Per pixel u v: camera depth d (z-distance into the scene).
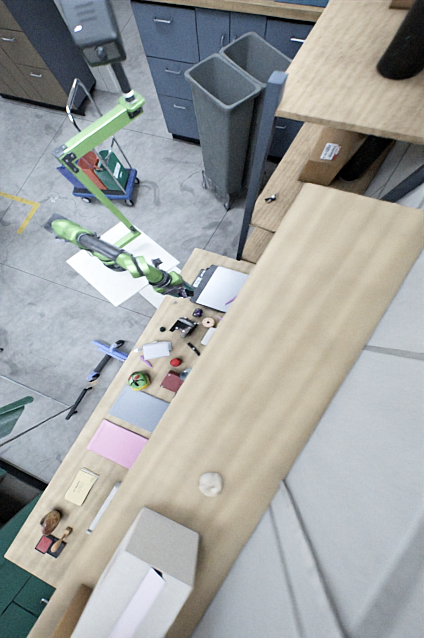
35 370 1.891
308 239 0.310
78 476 0.836
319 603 0.163
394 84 0.342
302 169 0.775
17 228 2.049
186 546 0.270
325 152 0.668
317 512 0.216
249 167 1.460
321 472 0.240
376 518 0.166
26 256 2.009
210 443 0.300
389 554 0.147
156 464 0.306
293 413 0.291
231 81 1.021
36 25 1.491
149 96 2.011
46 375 1.874
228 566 0.283
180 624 0.284
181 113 1.623
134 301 1.841
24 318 1.951
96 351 1.840
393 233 0.297
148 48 1.273
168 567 0.242
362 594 0.148
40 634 0.304
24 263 2.004
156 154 1.946
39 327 1.925
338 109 0.349
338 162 0.661
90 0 0.273
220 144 1.193
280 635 0.182
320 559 0.188
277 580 0.214
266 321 0.307
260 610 0.212
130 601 0.242
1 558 1.242
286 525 0.243
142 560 0.241
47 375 1.873
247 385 0.302
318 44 0.363
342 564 0.170
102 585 0.245
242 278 0.795
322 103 0.353
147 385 0.793
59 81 1.764
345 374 0.288
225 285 0.800
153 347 0.699
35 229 2.024
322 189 0.315
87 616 0.242
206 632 0.263
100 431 0.840
